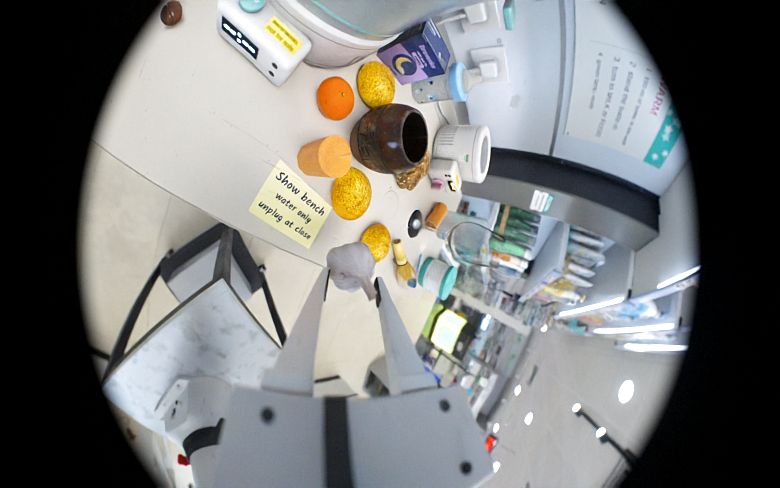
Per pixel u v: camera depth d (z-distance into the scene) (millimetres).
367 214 316
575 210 346
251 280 724
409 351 121
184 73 67
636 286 203
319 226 250
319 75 177
